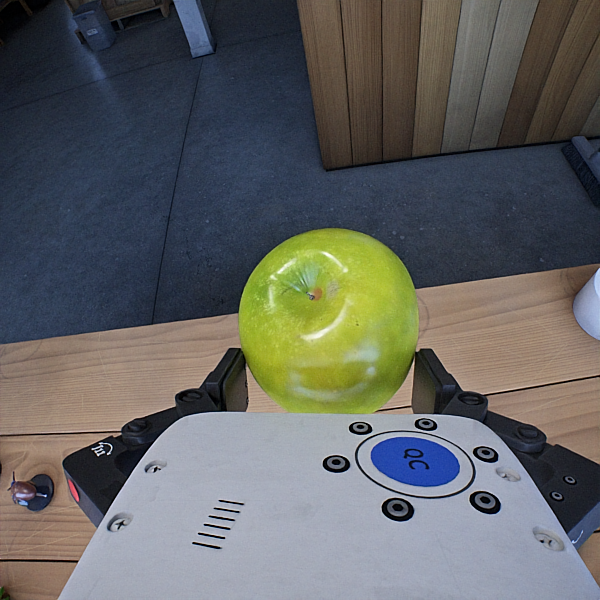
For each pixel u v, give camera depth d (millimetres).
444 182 1669
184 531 65
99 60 3203
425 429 98
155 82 2692
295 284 165
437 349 469
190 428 103
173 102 2462
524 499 71
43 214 2083
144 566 57
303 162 1887
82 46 3527
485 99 1489
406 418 106
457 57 1334
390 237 1559
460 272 1420
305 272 164
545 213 1492
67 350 564
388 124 1597
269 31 2830
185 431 102
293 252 167
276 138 2030
